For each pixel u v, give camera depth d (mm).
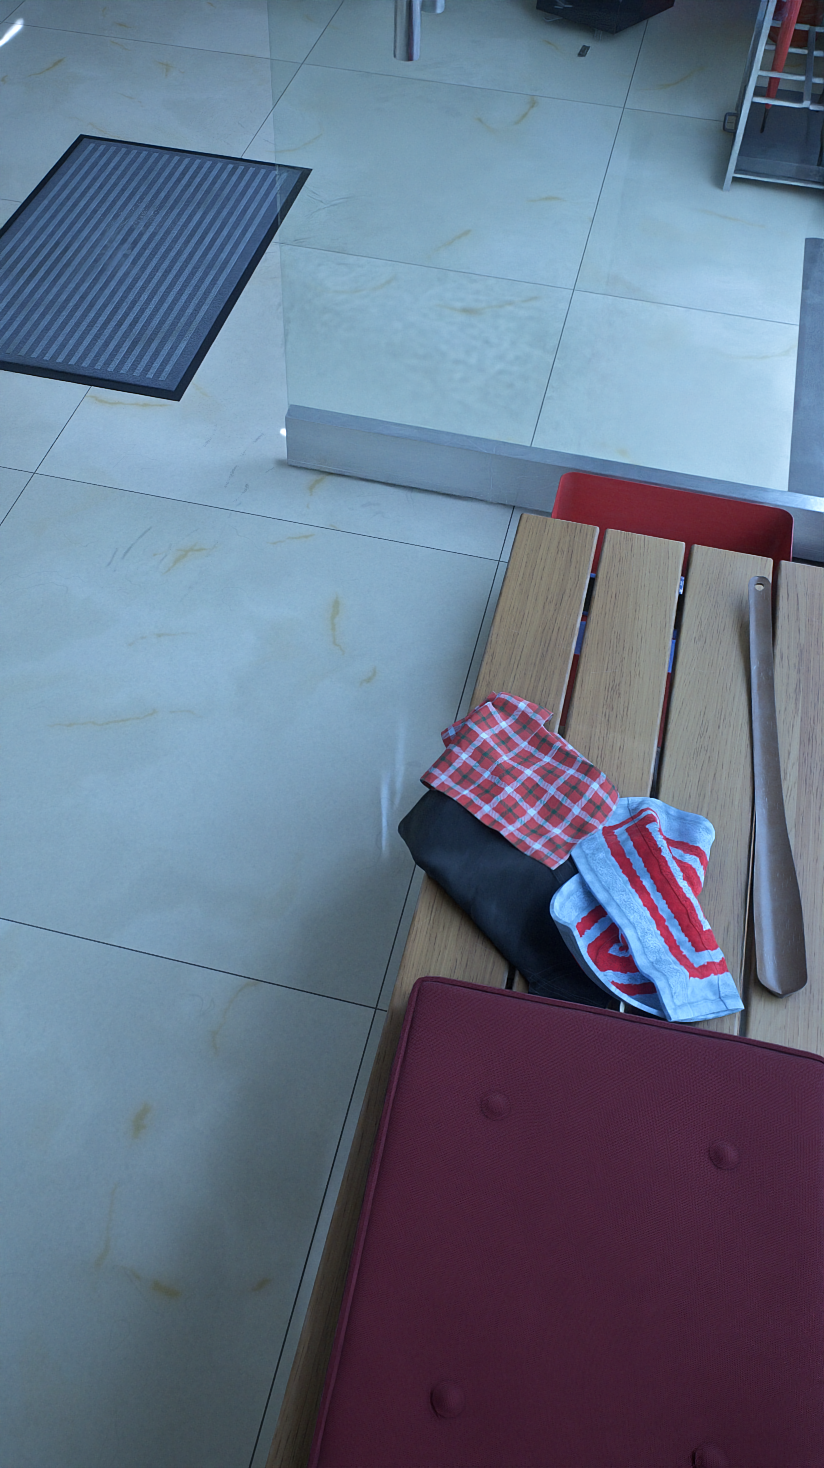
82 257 2467
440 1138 900
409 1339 818
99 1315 1266
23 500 2027
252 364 2271
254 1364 1241
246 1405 1218
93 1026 1461
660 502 1818
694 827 1102
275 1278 1292
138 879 1587
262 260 2487
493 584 1933
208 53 3057
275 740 1732
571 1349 815
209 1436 1201
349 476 2084
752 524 1808
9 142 2758
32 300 2369
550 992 1016
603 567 1335
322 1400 796
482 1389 801
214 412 2182
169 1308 1271
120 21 3157
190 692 1782
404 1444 779
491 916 1047
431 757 1720
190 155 2730
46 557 1946
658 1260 851
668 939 1035
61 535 1978
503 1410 792
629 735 1192
